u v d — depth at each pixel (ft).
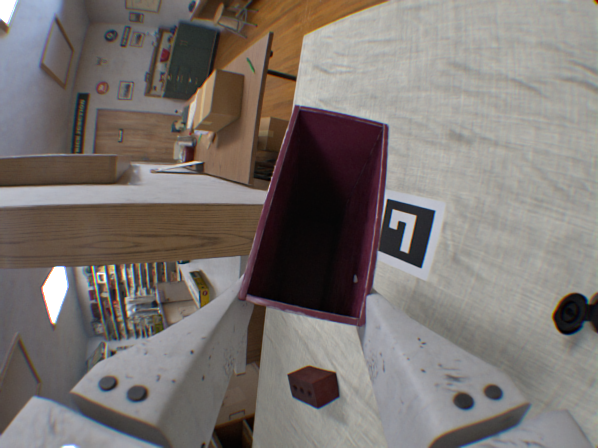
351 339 1.155
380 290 1.022
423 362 0.165
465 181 0.714
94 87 10.539
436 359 0.165
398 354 0.185
